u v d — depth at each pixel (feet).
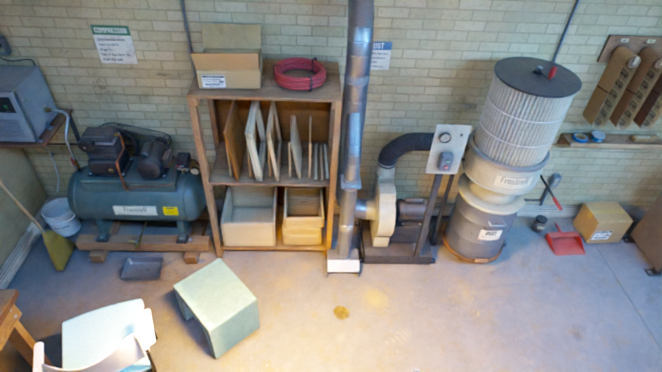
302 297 10.595
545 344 9.925
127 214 10.291
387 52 9.564
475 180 9.759
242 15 8.982
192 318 10.048
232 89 8.457
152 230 12.011
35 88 9.244
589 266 11.694
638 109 9.981
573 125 10.950
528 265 11.634
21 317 9.888
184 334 9.743
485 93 10.298
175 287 9.300
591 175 12.069
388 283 11.009
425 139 10.130
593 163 11.784
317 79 8.466
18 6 8.777
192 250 11.117
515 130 8.617
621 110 10.093
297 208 11.999
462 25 9.207
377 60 9.684
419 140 10.125
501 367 9.472
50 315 9.956
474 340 9.927
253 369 9.213
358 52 8.072
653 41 9.454
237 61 7.997
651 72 9.621
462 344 9.840
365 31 7.948
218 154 10.445
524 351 9.775
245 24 8.702
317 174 10.039
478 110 10.606
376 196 10.815
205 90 8.386
